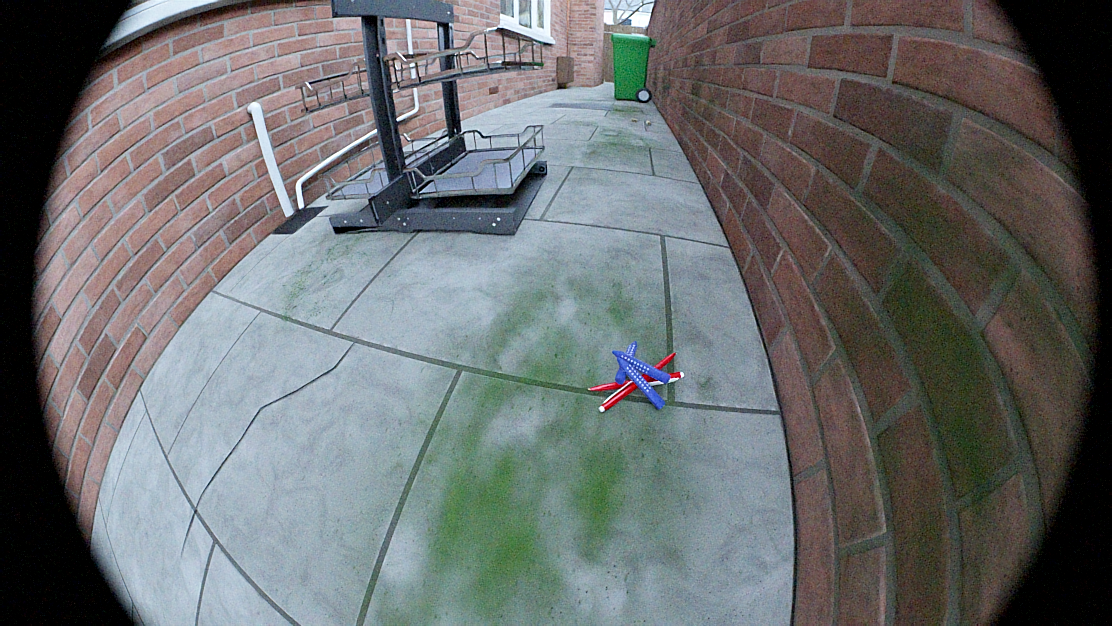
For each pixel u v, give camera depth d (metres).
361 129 1.133
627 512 0.294
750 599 0.198
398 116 1.358
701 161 1.015
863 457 0.187
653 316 0.518
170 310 0.401
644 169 1.087
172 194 0.336
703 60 0.910
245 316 0.497
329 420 0.352
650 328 0.498
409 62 0.435
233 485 0.233
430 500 0.294
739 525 0.268
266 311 0.512
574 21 4.174
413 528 0.266
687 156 1.273
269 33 0.416
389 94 0.508
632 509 0.296
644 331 0.493
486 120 1.954
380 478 0.305
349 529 0.249
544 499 0.306
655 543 0.265
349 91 0.959
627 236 0.707
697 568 0.238
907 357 0.161
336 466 0.305
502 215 0.663
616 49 2.715
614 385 0.408
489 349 0.462
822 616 0.127
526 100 2.979
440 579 0.227
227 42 0.273
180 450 0.223
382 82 0.481
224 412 0.315
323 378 0.403
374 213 0.588
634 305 0.537
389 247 0.678
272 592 0.146
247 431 0.305
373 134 1.195
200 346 0.412
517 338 0.479
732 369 0.434
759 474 0.312
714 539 0.261
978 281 0.081
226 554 0.149
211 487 0.211
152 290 0.321
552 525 0.284
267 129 0.638
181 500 0.160
